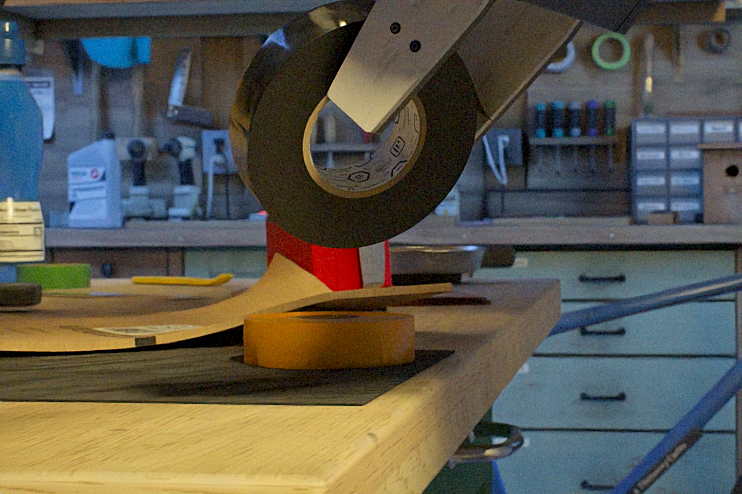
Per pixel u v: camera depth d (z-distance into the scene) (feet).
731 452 14.016
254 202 16.645
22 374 2.290
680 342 14.065
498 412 14.321
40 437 1.696
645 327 14.109
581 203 16.131
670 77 16.036
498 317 3.344
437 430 2.171
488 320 3.264
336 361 2.304
